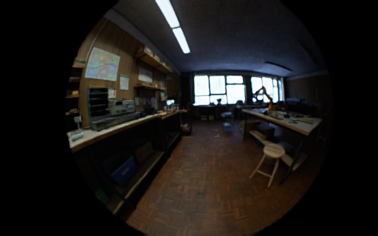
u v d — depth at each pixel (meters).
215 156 1.370
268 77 4.370
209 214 0.333
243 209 0.301
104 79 0.572
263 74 4.320
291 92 3.646
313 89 1.315
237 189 0.603
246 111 1.561
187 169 1.069
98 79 0.461
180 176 0.914
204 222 0.234
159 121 1.200
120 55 0.767
